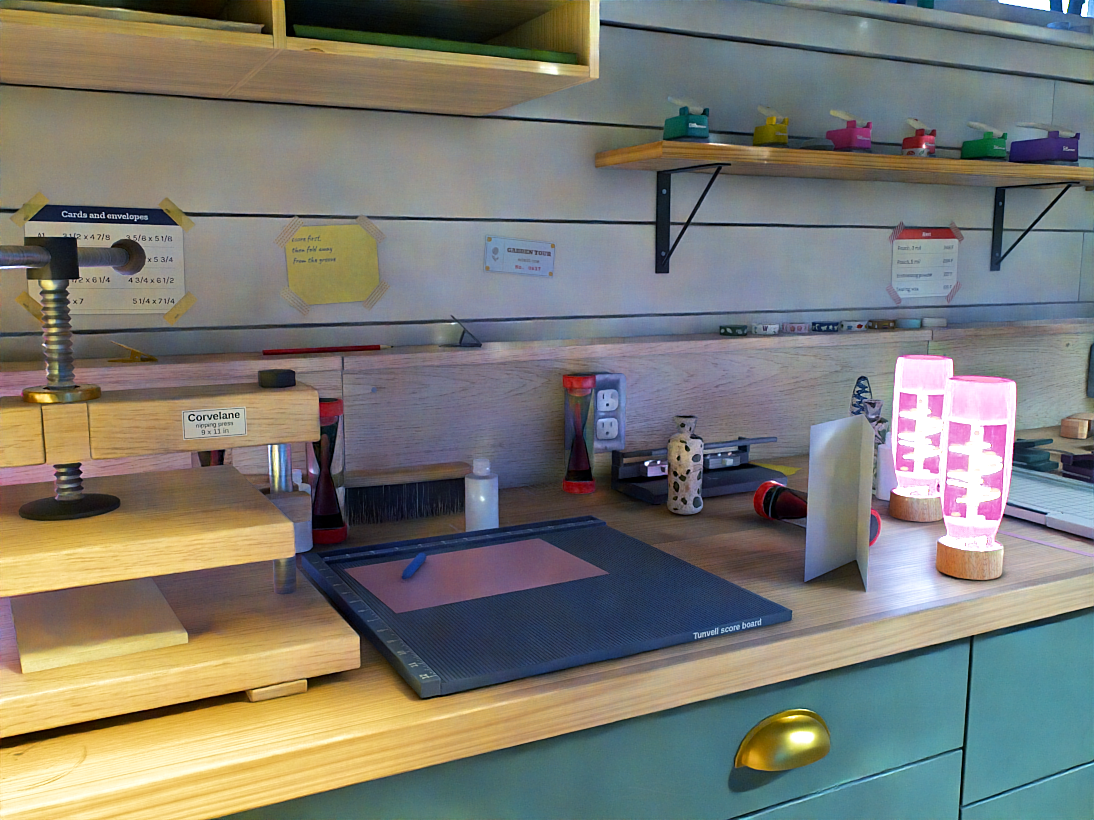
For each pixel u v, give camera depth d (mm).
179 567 672
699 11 1490
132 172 1182
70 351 722
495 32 1249
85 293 1176
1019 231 1887
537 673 742
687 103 1379
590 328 1493
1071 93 1900
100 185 1169
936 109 1748
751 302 1623
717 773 834
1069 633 1026
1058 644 1020
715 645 804
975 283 1852
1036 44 1821
